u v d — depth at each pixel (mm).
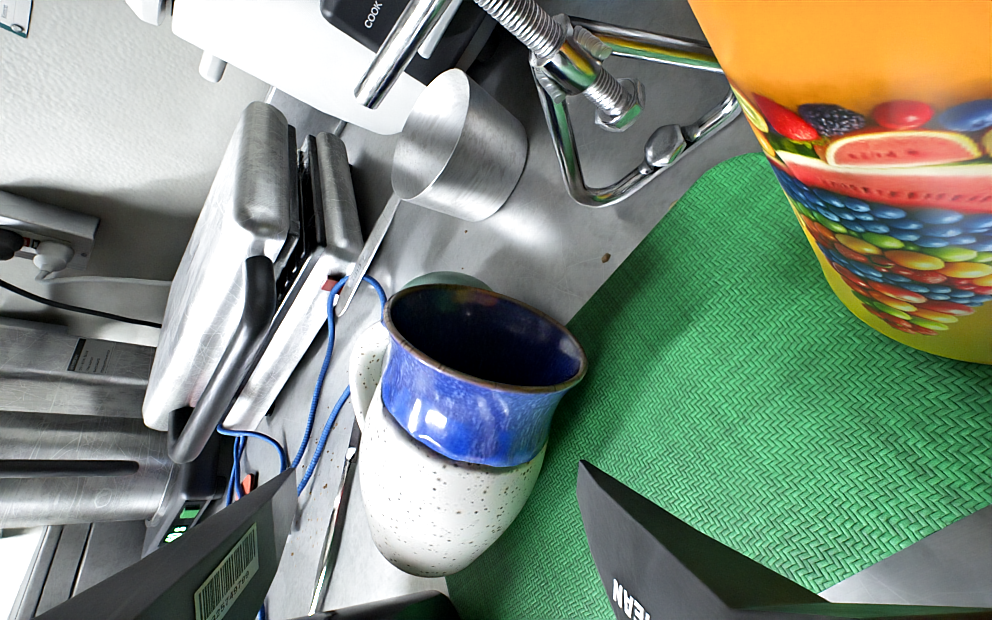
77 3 492
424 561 184
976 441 115
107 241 670
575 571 189
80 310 598
